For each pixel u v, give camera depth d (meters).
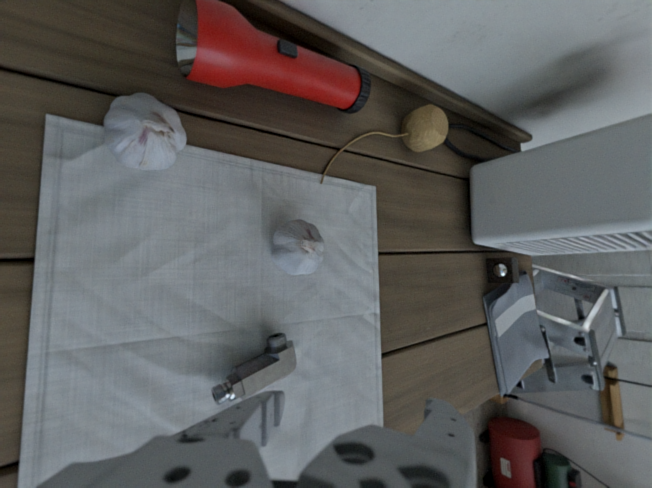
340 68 0.298
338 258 0.331
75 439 0.194
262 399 0.101
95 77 0.218
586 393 1.702
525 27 0.345
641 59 0.413
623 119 0.597
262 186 0.286
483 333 0.497
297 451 0.283
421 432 0.077
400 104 0.422
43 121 0.199
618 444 1.596
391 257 0.384
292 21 0.300
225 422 0.083
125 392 0.211
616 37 0.368
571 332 1.012
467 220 0.498
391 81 0.406
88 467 0.054
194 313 0.241
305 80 0.278
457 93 0.476
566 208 0.381
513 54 0.390
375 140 0.385
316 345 0.305
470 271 0.491
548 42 0.371
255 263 0.275
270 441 0.269
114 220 0.216
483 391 0.482
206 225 0.253
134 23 0.236
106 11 0.226
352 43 0.344
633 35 0.366
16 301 0.185
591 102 0.524
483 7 0.315
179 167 0.244
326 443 0.302
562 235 0.386
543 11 0.324
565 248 0.480
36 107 0.198
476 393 0.470
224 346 0.253
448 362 0.434
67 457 0.191
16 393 0.181
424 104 0.456
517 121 0.584
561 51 0.389
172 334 0.231
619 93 0.499
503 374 0.512
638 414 1.538
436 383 0.414
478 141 0.544
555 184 0.393
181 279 0.238
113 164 0.218
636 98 0.518
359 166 0.364
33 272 0.190
